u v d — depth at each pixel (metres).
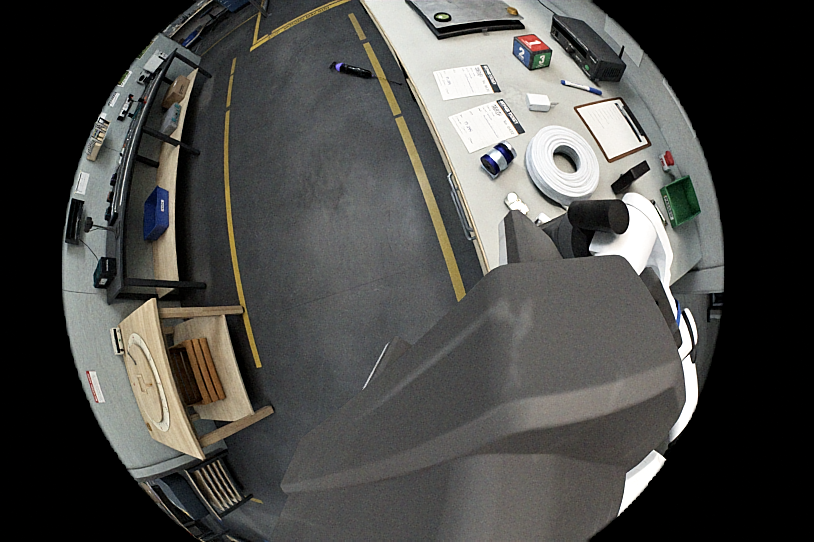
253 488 1.700
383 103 1.598
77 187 0.671
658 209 0.362
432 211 1.490
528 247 0.064
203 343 1.507
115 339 1.043
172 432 0.948
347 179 1.615
